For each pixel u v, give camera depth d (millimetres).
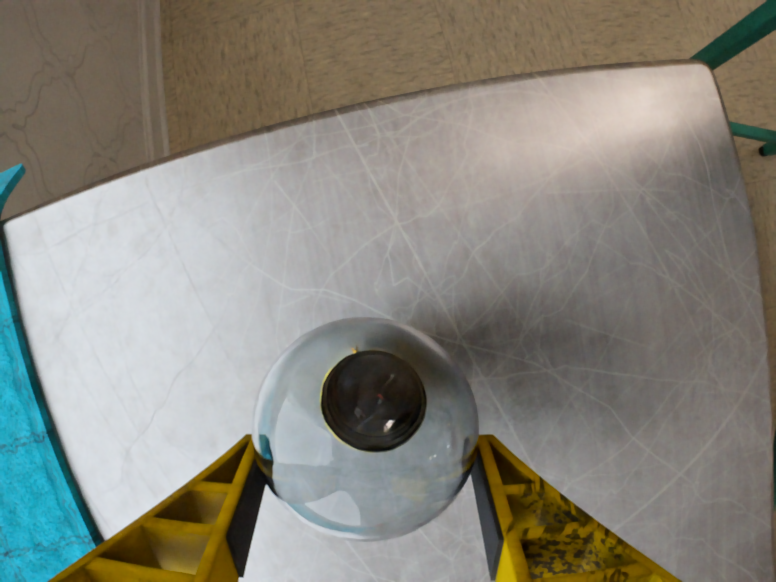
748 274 144
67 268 151
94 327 151
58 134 618
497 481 92
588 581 66
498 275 146
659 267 145
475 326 147
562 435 147
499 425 148
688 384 146
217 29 1001
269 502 151
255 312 149
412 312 148
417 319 148
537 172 145
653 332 145
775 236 976
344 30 993
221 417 151
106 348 151
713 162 143
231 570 77
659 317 145
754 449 145
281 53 999
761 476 146
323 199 147
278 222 148
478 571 150
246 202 148
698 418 146
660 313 145
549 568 80
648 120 143
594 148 144
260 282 149
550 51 981
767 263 979
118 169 800
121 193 149
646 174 144
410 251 147
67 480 151
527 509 90
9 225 151
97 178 725
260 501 98
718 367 145
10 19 516
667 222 144
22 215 151
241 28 1000
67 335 152
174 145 1013
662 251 145
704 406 146
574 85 144
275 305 149
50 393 153
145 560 76
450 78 990
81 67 686
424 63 991
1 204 155
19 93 527
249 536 87
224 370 150
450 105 145
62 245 151
